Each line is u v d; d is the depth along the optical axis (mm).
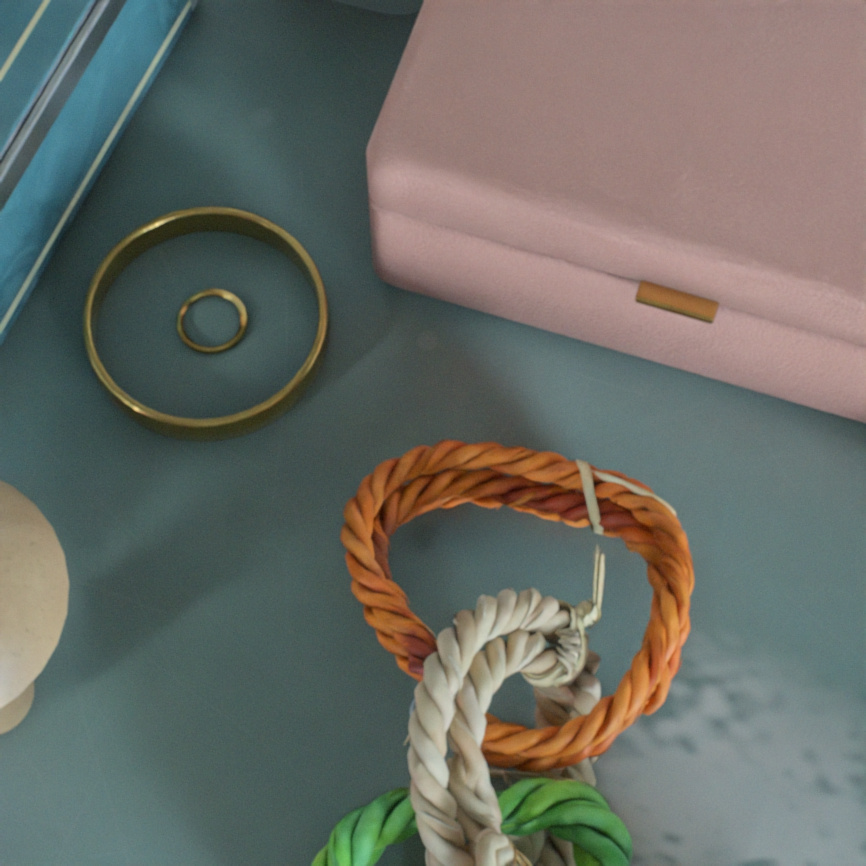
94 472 645
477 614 559
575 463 620
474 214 609
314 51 700
